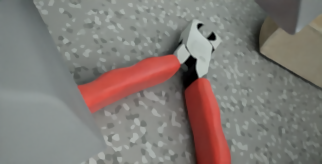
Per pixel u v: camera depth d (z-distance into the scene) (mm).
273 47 203
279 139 175
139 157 128
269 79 200
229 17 214
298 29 53
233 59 192
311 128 195
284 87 204
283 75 210
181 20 186
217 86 172
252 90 186
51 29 138
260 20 232
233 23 212
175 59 146
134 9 171
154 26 172
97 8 158
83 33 146
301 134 187
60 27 141
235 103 173
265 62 207
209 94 145
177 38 176
